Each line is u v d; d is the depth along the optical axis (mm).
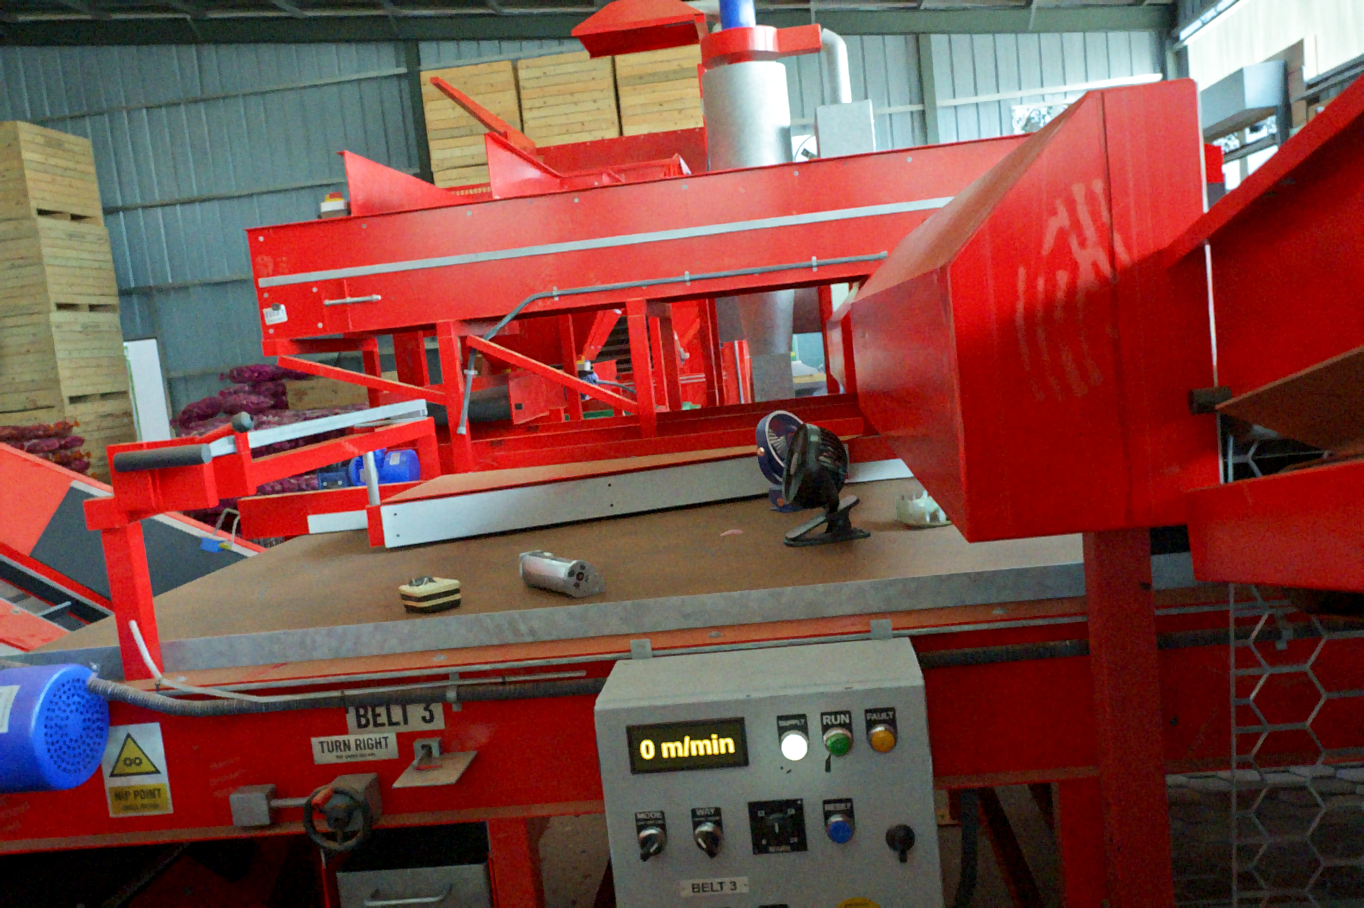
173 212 17258
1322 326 888
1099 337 1129
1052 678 1436
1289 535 897
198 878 2086
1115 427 1137
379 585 2111
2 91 17282
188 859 2115
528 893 1497
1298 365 937
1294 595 1094
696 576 1886
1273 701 1416
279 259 4528
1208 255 1116
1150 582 1263
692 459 2628
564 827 3111
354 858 1595
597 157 12682
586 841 3007
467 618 1553
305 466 2114
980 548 1864
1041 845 2712
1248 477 1507
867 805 1243
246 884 2684
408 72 16515
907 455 1753
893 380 1875
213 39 16690
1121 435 1141
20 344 15366
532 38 16313
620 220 4394
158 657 1589
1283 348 963
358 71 16811
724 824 1260
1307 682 1410
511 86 14741
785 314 5814
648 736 1252
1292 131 11987
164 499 1551
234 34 16655
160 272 17381
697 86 14596
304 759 1537
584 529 2505
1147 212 1112
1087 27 15624
